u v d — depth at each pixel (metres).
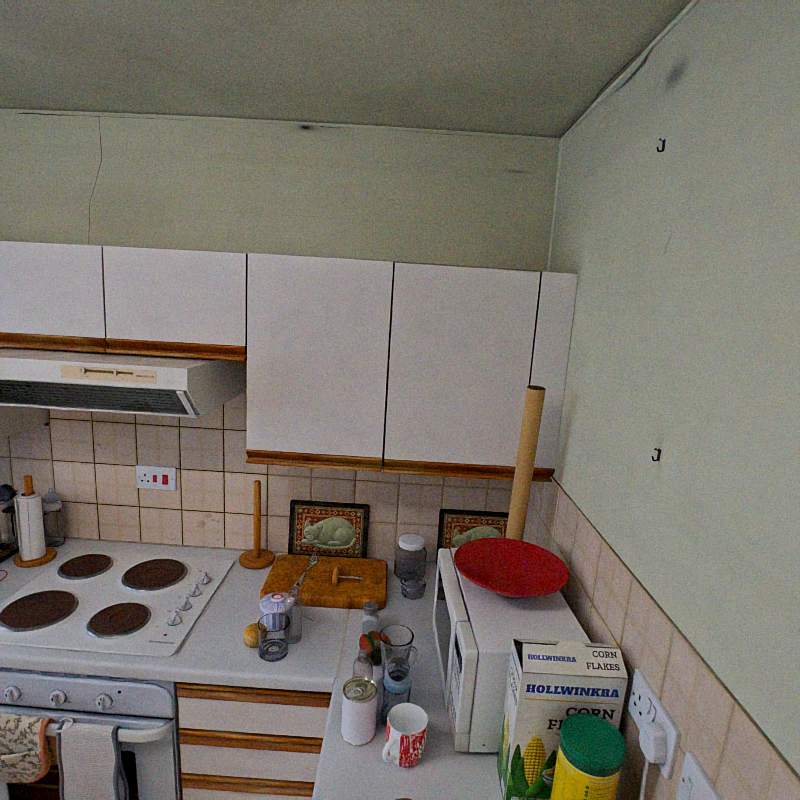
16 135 1.616
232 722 1.308
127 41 1.116
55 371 1.271
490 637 1.056
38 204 1.657
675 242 0.882
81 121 1.607
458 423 1.465
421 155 1.620
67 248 1.381
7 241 1.379
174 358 1.437
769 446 0.626
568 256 1.482
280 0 0.931
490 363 1.432
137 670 1.262
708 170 0.791
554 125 1.492
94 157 1.628
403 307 1.405
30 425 1.698
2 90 1.435
